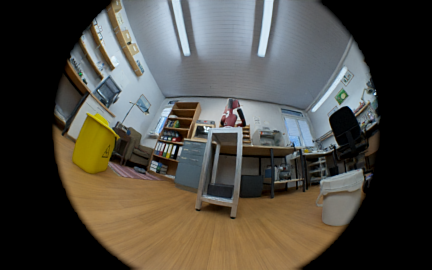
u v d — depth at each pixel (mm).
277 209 519
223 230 297
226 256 110
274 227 261
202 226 320
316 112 1935
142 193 493
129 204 257
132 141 1263
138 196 409
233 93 2638
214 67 1976
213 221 395
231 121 1047
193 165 1285
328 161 1243
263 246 136
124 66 1168
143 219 209
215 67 1973
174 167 1829
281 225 258
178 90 2763
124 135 1080
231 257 104
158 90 2686
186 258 83
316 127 1939
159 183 1059
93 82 554
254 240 190
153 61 1779
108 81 900
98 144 312
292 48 1069
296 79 1671
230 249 149
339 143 495
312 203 373
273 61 1515
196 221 365
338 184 123
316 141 1795
